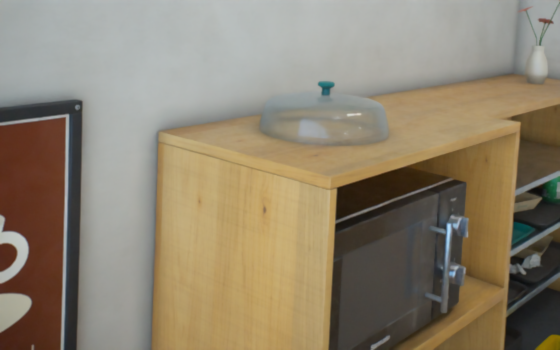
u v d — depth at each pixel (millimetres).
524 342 2058
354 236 1154
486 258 1628
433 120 1538
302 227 1094
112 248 1263
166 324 1321
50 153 1133
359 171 1109
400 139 1331
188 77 1349
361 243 1172
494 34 2346
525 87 2143
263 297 1158
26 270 1128
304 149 1214
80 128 1160
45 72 1123
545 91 2079
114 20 1208
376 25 1815
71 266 1180
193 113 1370
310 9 1604
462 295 1552
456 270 1403
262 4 1481
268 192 1136
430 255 1361
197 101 1374
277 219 1127
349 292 1176
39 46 1110
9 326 1119
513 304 1922
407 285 1322
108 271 1263
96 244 1236
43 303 1159
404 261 1304
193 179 1249
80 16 1158
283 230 1120
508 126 1524
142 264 1320
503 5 2371
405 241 1299
